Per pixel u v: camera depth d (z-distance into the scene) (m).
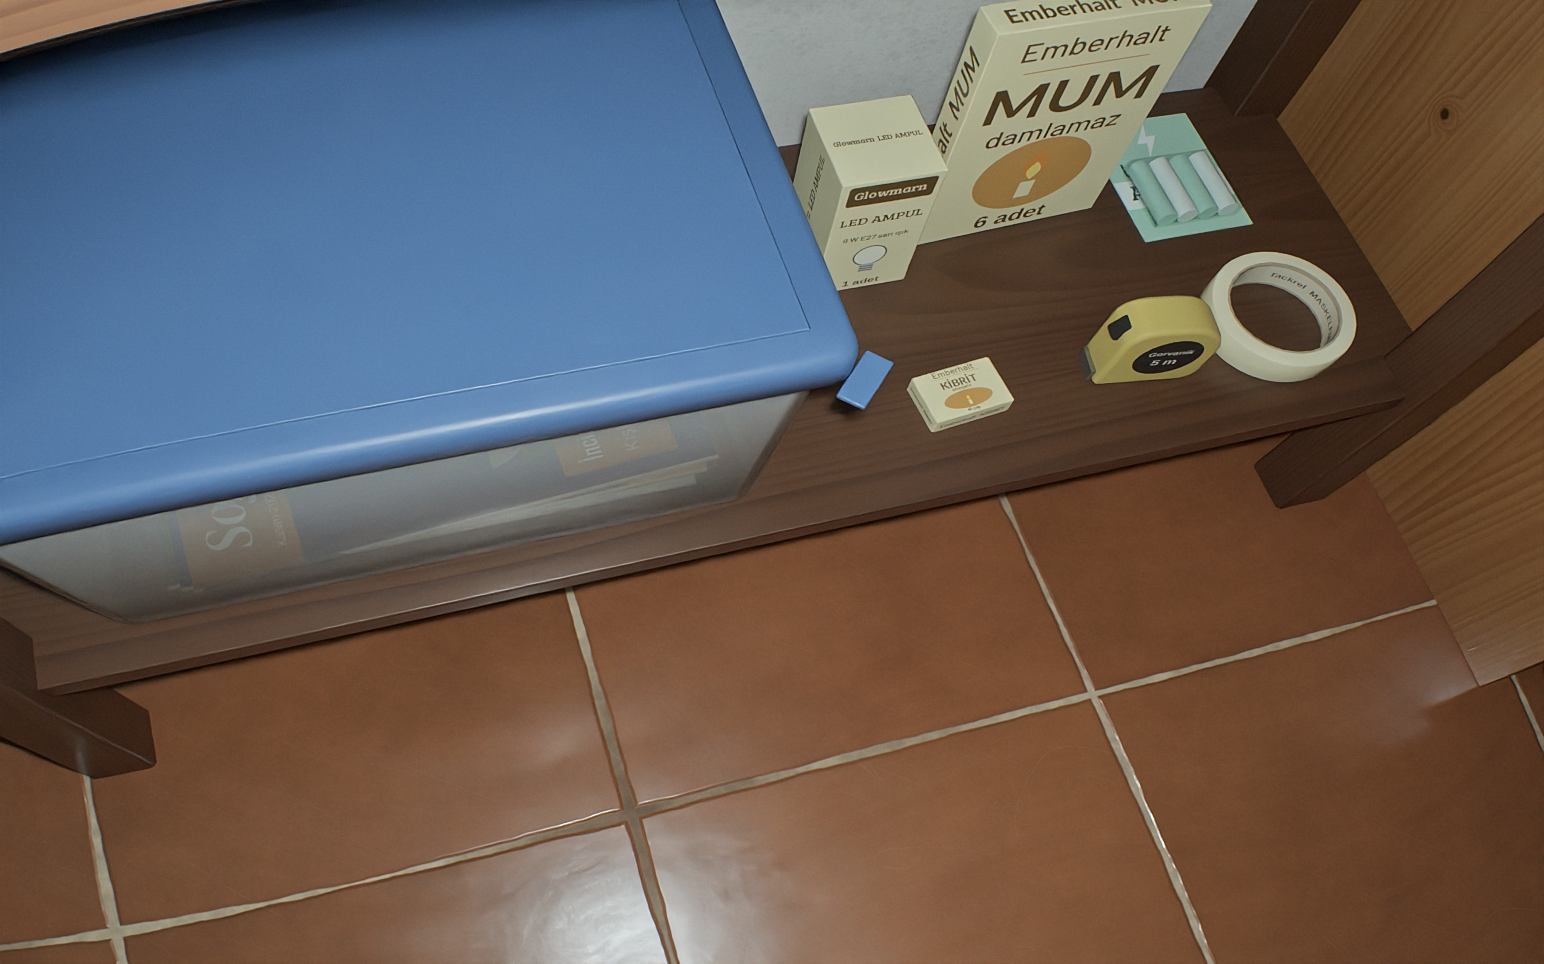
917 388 0.721
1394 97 0.828
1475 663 0.893
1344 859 0.825
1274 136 0.866
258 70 0.544
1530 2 0.674
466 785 0.785
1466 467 0.858
